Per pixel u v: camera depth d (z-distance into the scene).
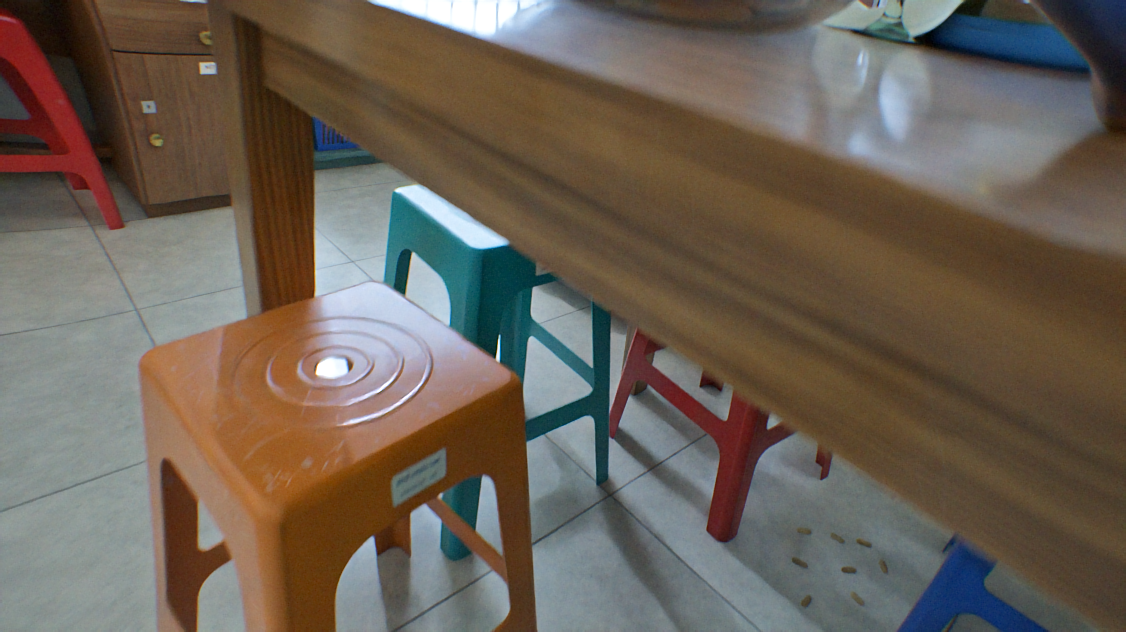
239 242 0.693
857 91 0.216
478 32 0.216
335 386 0.527
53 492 0.957
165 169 1.697
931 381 0.204
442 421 0.510
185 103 1.668
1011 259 0.115
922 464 0.213
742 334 0.254
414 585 0.901
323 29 0.303
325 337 0.586
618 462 1.172
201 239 1.694
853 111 0.180
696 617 0.919
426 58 0.242
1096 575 0.183
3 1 1.799
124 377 1.185
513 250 0.818
